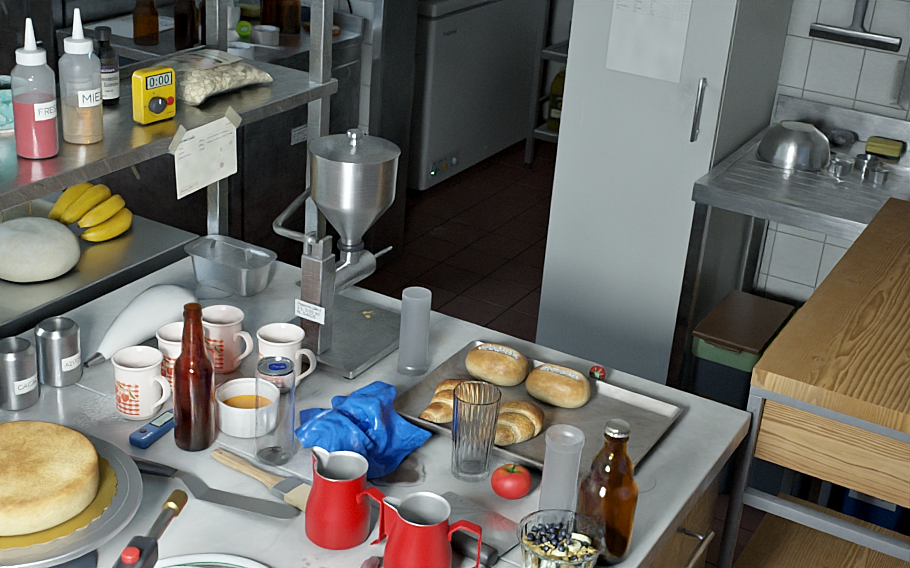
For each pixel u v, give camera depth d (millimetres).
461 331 2299
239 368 2111
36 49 1752
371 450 1855
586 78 3387
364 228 2118
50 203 2693
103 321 2231
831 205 3094
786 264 3851
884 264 2526
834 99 3614
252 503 1744
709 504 2119
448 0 5141
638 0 3239
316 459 1675
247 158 3944
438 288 4594
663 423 2045
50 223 2398
